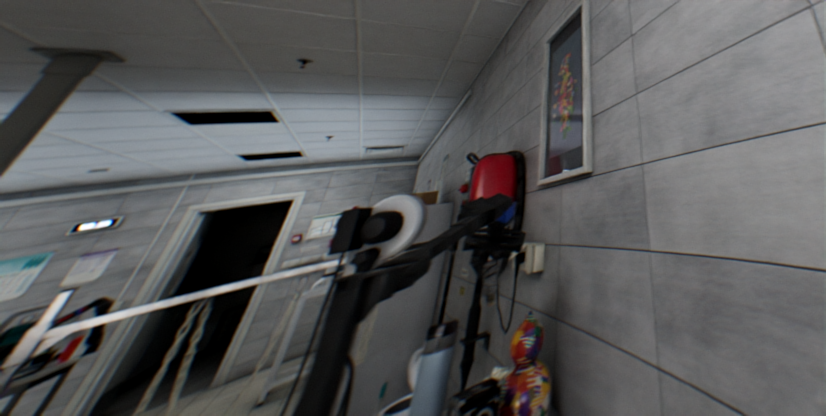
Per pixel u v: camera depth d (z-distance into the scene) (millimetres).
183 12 2240
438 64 3270
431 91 3916
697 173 809
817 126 599
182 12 2240
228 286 1753
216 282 8469
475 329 1767
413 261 705
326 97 3727
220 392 5175
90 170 4960
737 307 675
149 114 3598
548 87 1747
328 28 2525
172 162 5214
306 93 3569
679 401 759
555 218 1416
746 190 694
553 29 1872
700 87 848
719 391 685
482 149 2779
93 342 4273
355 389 2661
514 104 2253
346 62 3039
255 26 2429
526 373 1047
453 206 3267
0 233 5272
